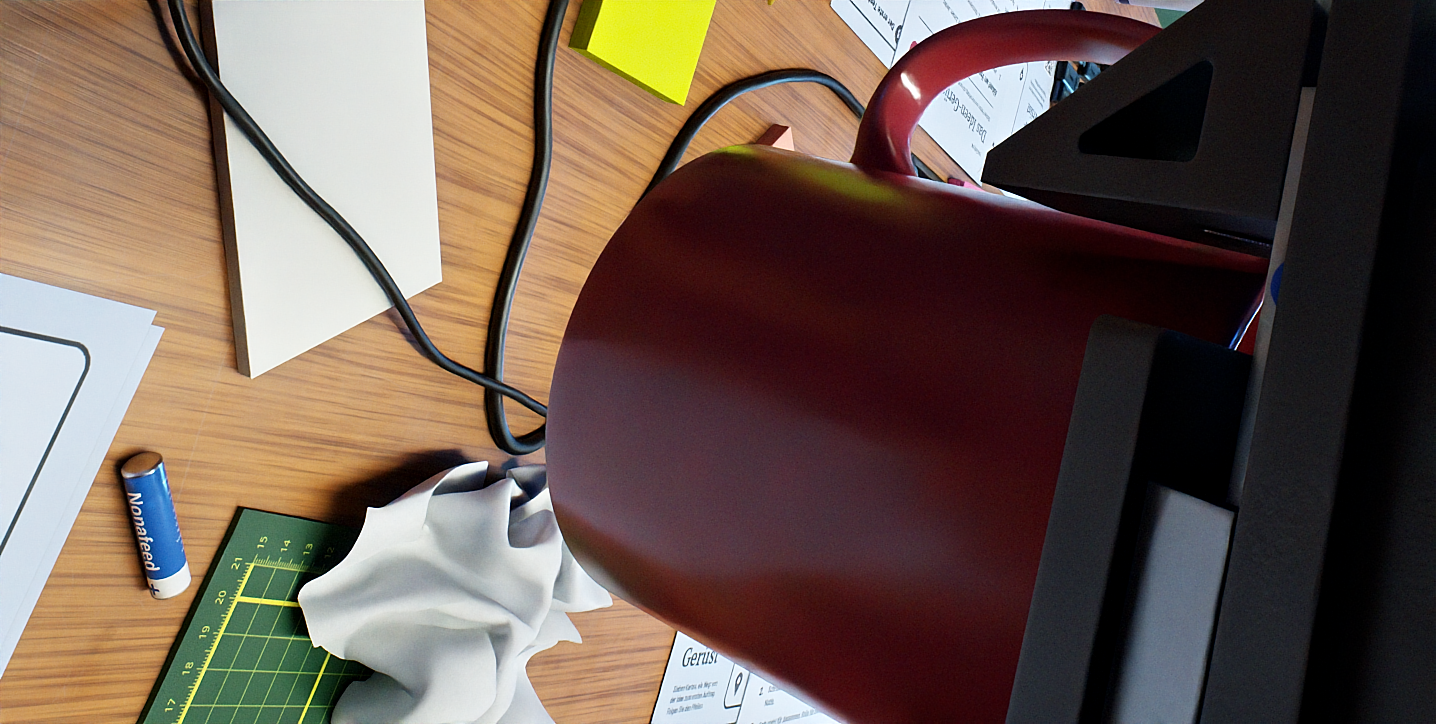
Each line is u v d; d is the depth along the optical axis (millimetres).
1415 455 84
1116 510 97
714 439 167
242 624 374
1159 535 96
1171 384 100
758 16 605
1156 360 99
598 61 492
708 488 166
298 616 392
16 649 316
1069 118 150
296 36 362
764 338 169
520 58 457
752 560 162
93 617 334
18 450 310
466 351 450
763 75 610
